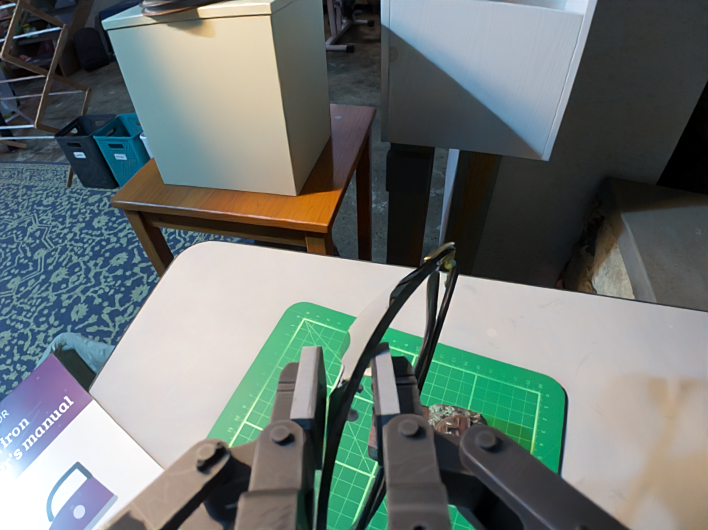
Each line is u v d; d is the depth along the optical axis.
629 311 0.331
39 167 2.078
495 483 0.080
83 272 1.444
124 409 0.285
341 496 0.239
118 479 0.245
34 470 0.245
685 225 0.675
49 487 0.237
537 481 0.078
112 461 0.253
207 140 0.491
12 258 1.525
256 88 0.423
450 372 0.298
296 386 0.116
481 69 0.503
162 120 0.482
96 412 0.279
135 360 0.316
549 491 0.075
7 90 2.317
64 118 2.582
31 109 2.835
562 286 1.020
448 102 0.551
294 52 0.434
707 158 0.803
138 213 0.570
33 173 2.035
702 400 0.266
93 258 1.497
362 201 0.843
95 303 1.332
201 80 0.428
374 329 0.130
